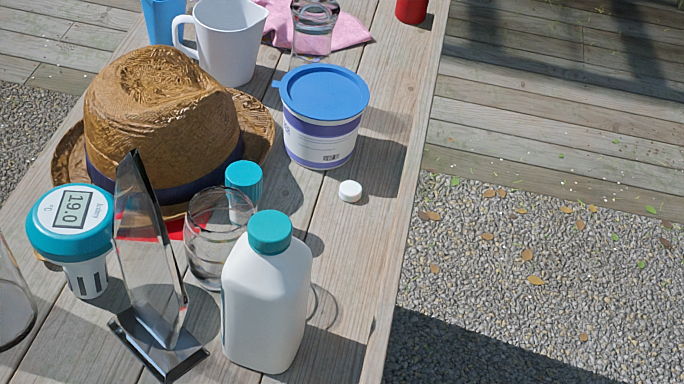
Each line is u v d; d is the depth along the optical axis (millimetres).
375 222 989
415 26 1316
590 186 2371
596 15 3085
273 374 819
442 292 2021
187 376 807
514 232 2201
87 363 804
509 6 3060
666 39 3016
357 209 1001
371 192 1026
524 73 2752
